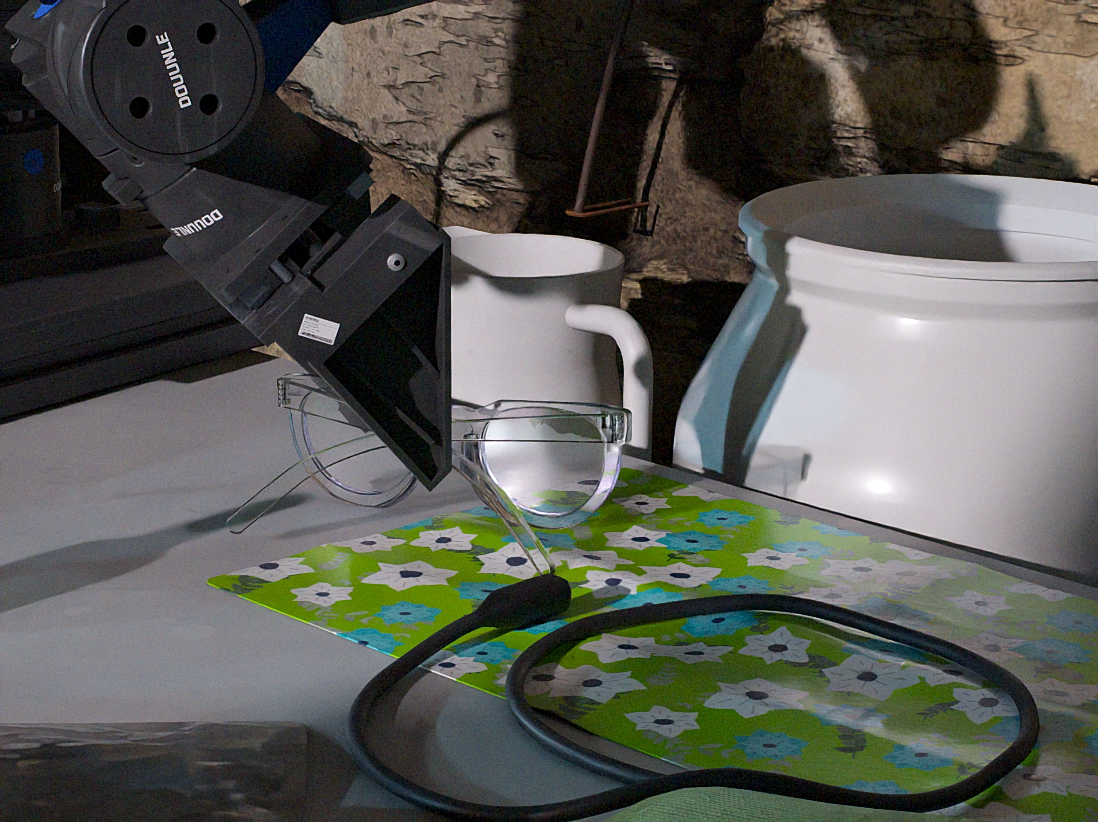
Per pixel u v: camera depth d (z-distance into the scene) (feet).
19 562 3.232
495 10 5.320
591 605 3.102
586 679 2.870
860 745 2.700
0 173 3.986
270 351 5.978
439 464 3.227
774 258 3.705
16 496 3.488
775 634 2.982
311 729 2.736
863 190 4.090
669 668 2.883
